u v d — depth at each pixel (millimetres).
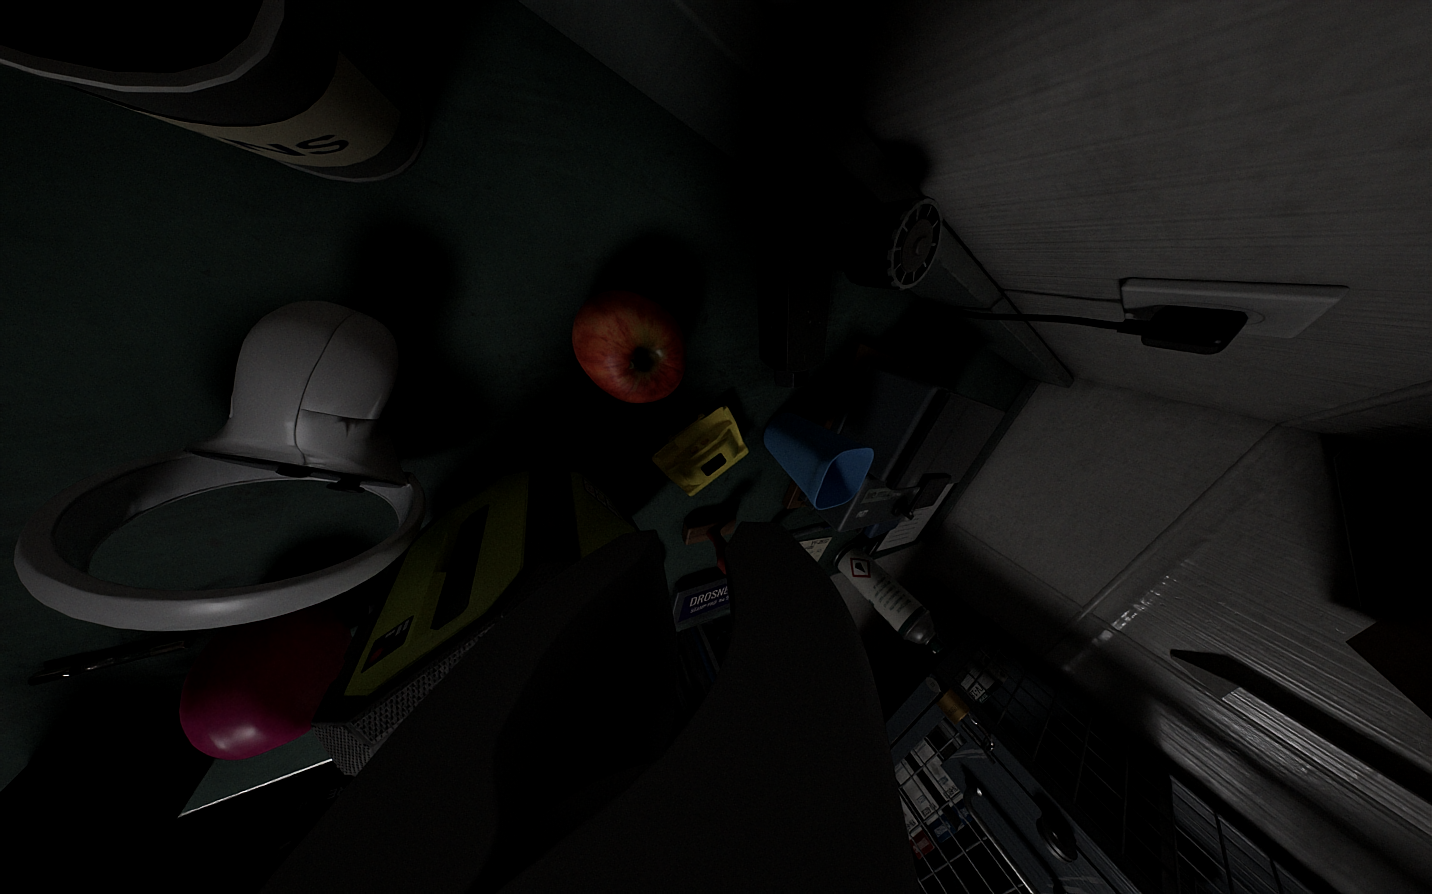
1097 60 101
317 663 166
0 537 122
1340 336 202
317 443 116
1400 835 391
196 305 120
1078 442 636
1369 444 412
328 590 119
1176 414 540
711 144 181
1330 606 430
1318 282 163
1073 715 572
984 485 764
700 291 219
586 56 141
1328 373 257
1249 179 122
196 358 126
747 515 380
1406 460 369
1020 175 160
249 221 118
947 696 503
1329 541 433
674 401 251
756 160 181
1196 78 97
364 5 89
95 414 120
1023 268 257
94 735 165
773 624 56
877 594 519
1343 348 214
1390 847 395
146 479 112
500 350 176
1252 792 470
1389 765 397
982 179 172
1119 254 196
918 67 123
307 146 88
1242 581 484
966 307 327
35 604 134
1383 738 401
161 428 130
